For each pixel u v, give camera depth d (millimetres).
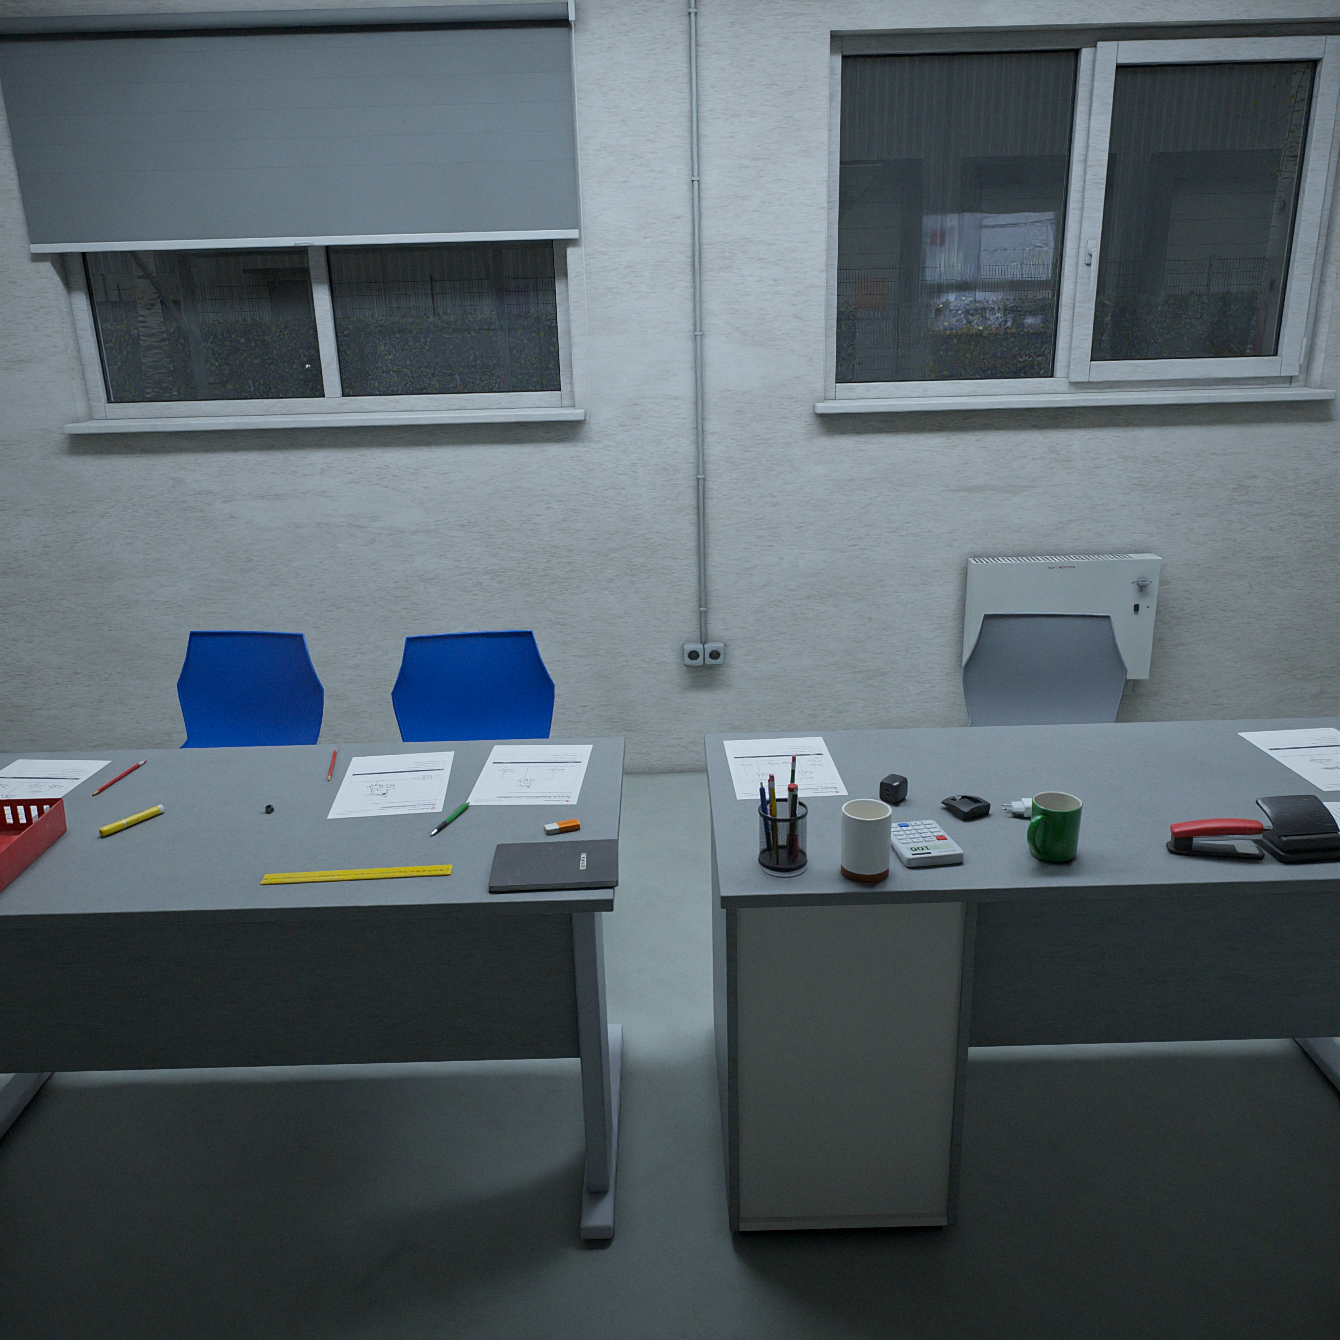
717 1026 2426
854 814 1895
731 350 3672
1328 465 3805
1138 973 2050
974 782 2219
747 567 3896
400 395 3818
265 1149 2358
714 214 3544
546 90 3419
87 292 3702
